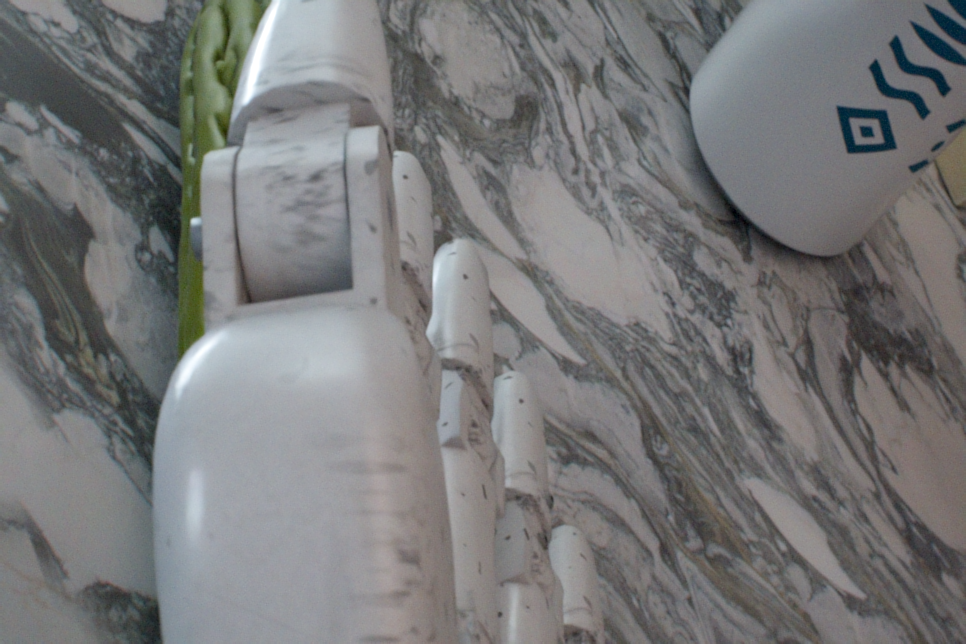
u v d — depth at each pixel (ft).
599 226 1.422
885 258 1.609
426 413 0.378
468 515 0.694
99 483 1.060
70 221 1.151
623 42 1.570
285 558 0.341
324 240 0.405
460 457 0.718
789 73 1.411
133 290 1.149
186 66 1.205
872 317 1.552
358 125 0.441
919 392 1.531
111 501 1.058
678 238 1.466
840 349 1.503
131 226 1.175
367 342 0.365
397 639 0.340
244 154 0.415
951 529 1.457
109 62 1.241
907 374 1.536
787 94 1.418
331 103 0.437
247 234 0.406
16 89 1.184
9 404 1.055
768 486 1.367
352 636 0.338
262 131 0.430
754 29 1.451
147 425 1.100
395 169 0.790
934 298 1.618
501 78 1.455
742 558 1.311
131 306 1.141
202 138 1.124
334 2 0.472
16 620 0.984
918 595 1.393
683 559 1.279
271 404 0.353
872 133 1.395
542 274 1.358
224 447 0.349
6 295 1.094
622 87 1.534
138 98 1.237
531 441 0.830
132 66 1.250
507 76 1.461
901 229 1.648
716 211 1.512
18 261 1.112
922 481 1.470
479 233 1.346
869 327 1.542
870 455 1.451
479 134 1.405
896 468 1.460
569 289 1.365
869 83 1.366
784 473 1.384
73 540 1.030
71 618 1.003
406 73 1.398
